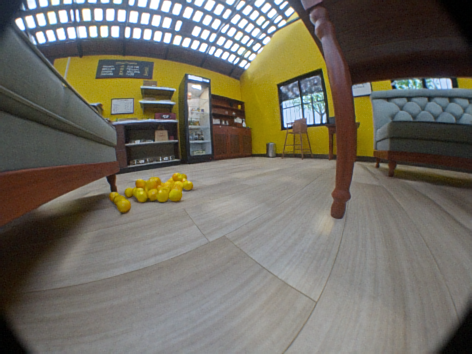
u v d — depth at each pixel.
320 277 0.114
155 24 1.206
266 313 0.085
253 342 0.056
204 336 0.062
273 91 2.659
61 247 0.107
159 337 0.052
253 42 2.204
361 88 1.188
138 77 1.771
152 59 1.842
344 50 0.303
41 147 0.073
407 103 0.427
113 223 0.252
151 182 0.442
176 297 0.103
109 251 0.153
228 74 3.184
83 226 0.205
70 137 0.162
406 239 0.094
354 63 0.358
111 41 1.031
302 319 0.069
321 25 0.138
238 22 1.673
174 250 0.190
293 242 0.196
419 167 0.658
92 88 1.238
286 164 1.389
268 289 0.115
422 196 0.176
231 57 2.674
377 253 0.108
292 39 1.786
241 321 0.079
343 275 0.103
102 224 0.237
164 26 1.326
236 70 3.181
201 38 1.875
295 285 0.113
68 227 0.178
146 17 0.987
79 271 0.086
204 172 1.121
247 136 3.407
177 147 2.230
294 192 0.457
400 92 0.456
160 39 1.560
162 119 1.963
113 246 0.170
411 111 0.404
